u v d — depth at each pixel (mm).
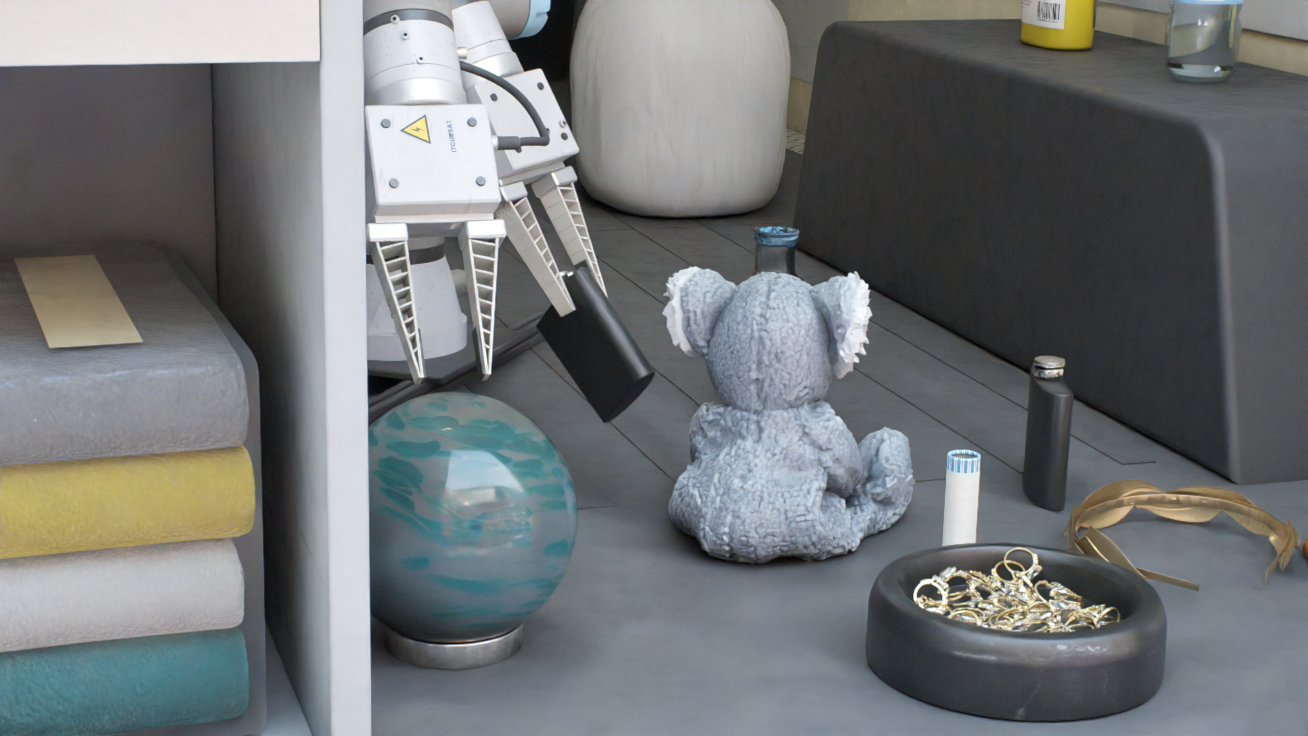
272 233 1164
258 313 1233
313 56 989
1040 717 1260
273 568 1236
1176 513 1611
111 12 958
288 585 1184
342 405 1035
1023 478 1686
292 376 1126
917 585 1378
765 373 1500
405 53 1385
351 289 1022
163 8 964
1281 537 1536
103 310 1160
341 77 996
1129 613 1340
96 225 1371
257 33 979
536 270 1580
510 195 1565
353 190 1011
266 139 1164
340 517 1048
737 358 1508
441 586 1273
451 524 1265
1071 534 1530
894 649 1298
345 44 993
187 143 1375
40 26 950
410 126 1371
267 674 1205
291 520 1159
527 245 1575
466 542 1267
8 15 945
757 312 1504
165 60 970
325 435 1039
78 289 1206
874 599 1330
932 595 1385
